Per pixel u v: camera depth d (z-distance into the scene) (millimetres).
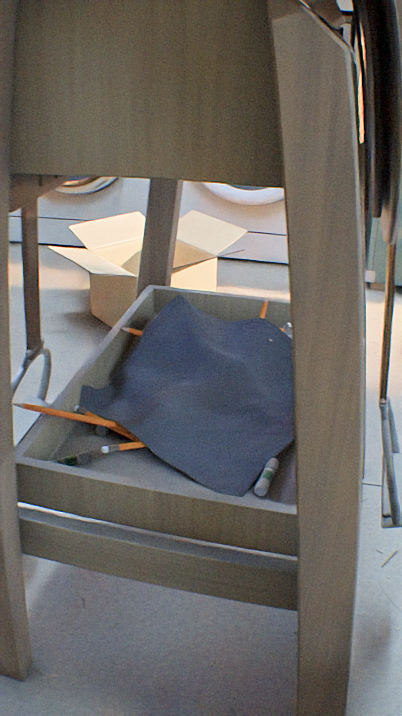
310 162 346
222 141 390
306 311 392
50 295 1866
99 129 406
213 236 1686
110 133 406
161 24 361
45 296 1860
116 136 406
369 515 1042
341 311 386
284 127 340
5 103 398
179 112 387
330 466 445
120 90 389
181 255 1741
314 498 463
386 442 619
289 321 976
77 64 387
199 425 725
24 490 630
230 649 806
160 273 1031
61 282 1957
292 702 726
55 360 1516
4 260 462
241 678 762
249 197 1948
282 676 764
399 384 1428
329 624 532
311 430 434
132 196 2075
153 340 852
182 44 365
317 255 372
